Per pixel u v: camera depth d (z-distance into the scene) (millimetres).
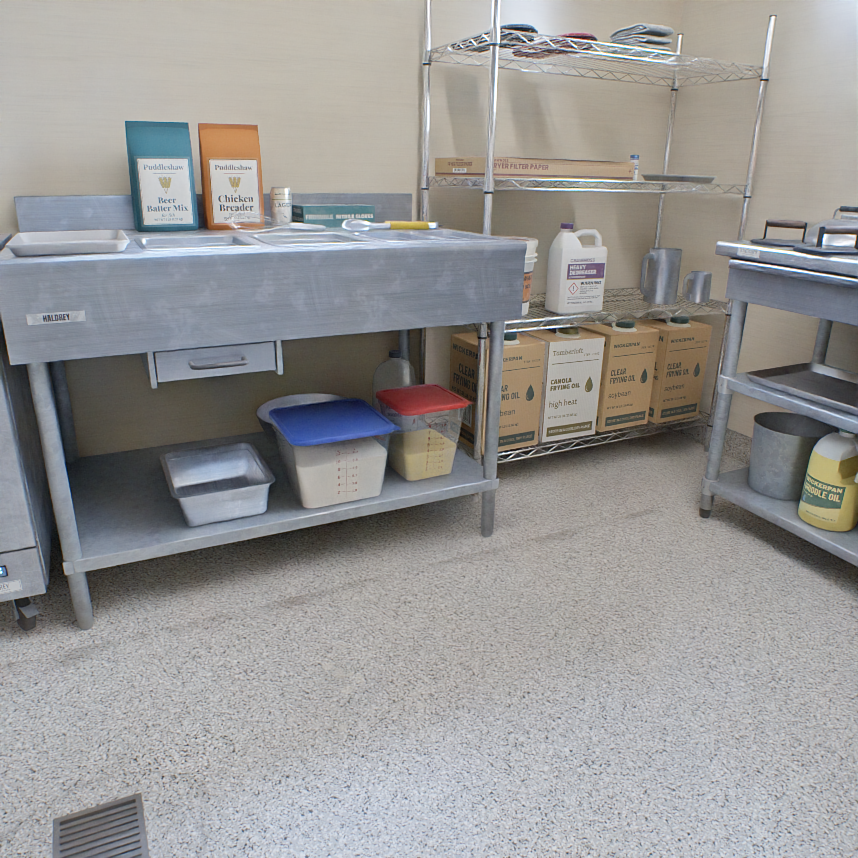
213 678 1518
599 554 2054
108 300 1423
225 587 1856
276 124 2170
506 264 1818
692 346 2638
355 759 1314
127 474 2055
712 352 2813
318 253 1583
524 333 2478
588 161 2217
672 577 1939
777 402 1954
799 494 2090
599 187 2715
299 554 2026
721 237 2690
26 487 1527
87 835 1140
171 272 1460
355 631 1689
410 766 1301
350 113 2260
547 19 2454
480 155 2511
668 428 3091
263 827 1167
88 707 1421
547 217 2721
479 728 1396
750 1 2411
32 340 1382
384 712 1434
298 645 1634
